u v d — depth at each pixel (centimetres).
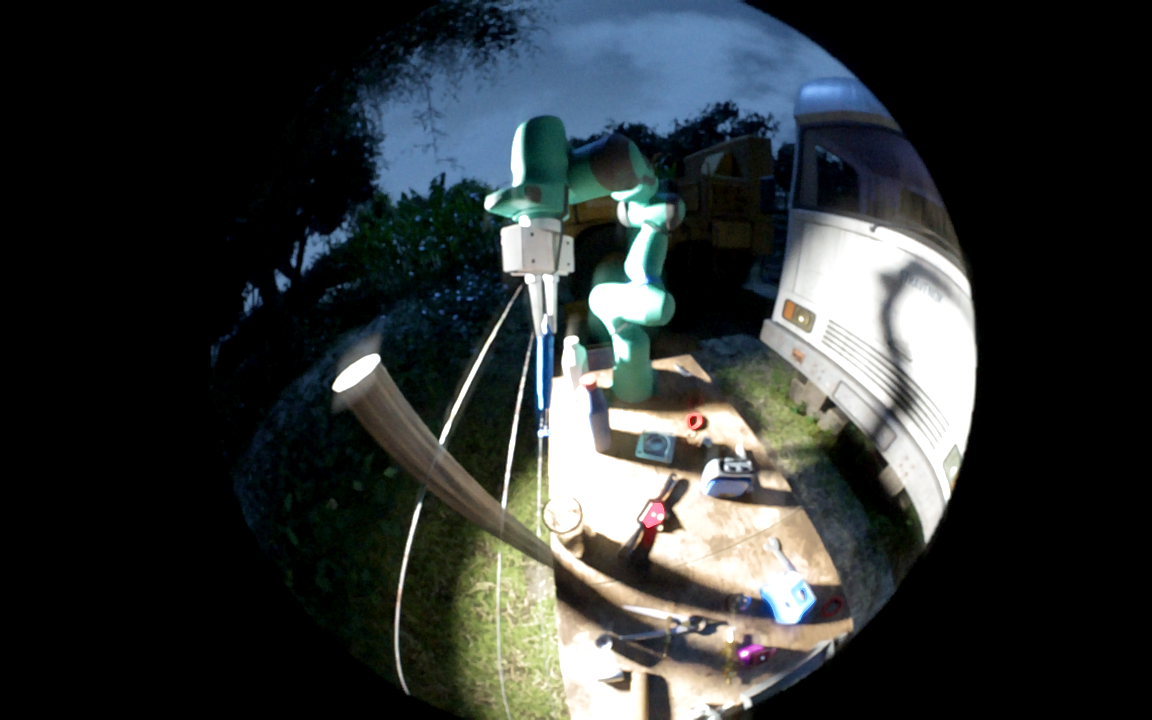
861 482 82.2
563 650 22.1
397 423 24.9
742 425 62.2
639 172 29.5
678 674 14.8
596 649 22.2
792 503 38.5
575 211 237.3
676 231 257.9
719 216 263.5
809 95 48.5
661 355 247.1
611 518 46.5
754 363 212.9
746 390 183.7
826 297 104.1
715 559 34.1
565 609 29.8
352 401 19.6
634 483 53.5
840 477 93.7
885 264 55.7
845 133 51.3
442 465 32.0
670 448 58.8
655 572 34.8
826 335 109.7
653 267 62.4
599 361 162.4
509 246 27.8
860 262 72.4
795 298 132.1
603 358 161.5
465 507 37.0
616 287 63.3
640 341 67.8
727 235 265.2
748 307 331.2
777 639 13.8
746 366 211.1
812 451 118.3
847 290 86.6
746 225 258.2
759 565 29.8
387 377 24.4
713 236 266.1
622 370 74.0
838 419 113.5
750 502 42.5
